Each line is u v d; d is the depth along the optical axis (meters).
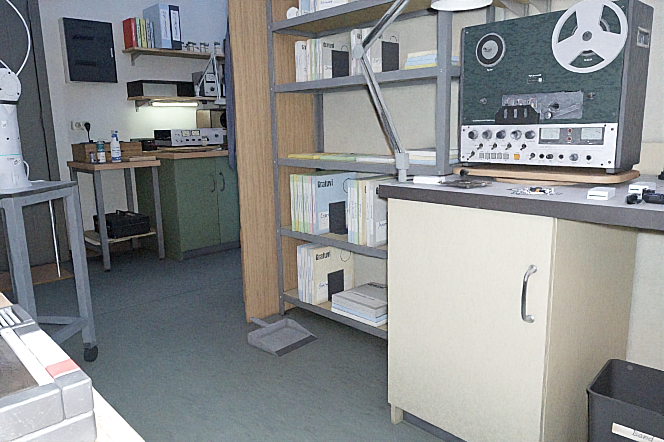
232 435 1.616
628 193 1.202
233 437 1.605
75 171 3.730
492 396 1.342
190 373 2.028
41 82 3.550
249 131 2.395
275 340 2.311
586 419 1.495
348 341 2.292
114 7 3.836
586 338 1.407
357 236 2.134
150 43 3.870
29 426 0.265
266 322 2.534
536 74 1.396
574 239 1.256
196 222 3.733
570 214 1.099
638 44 1.263
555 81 1.362
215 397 1.844
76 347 2.295
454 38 2.014
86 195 3.861
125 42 3.871
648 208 1.000
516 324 1.260
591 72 1.294
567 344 1.311
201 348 2.255
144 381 1.973
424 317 1.472
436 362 1.464
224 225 3.903
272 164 2.513
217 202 3.836
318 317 2.584
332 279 2.476
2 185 1.798
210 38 4.414
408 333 1.527
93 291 3.081
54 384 0.279
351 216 2.148
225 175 3.855
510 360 1.287
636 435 1.176
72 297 2.980
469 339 1.369
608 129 1.283
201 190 3.730
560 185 1.374
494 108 1.501
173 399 1.837
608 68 1.264
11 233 1.701
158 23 3.805
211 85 4.163
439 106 1.743
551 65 1.363
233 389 1.897
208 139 3.830
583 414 1.470
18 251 1.711
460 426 1.435
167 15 3.819
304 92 2.548
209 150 3.848
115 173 3.991
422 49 2.131
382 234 2.113
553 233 1.167
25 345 0.334
